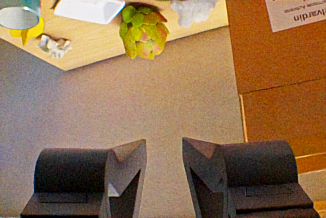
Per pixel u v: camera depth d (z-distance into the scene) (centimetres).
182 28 92.8
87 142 100.8
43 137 107.4
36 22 66.6
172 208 87.1
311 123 49.8
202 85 92.1
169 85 95.5
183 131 90.9
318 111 49.8
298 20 54.0
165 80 96.3
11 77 119.4
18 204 105.3
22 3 61.1
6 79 120.2
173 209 87.0
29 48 94.5
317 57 51.7
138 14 79.2
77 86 107.0
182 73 95.0
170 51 97.9
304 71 51.8
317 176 76.7
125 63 102.4
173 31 93.8
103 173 10.2
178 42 97.7
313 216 8.8
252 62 54.7
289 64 52.8
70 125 104.5
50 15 81.7
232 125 86.7
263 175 10.4
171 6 81.7
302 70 52.0
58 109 107.7
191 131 90.2
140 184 15.9
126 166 13.1
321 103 50.0
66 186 10.0
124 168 12.7
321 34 52.3
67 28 87.7
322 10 53.1
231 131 86.4
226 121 87.5
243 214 9.1
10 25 66.8
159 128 93.6
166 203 88.0
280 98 52.1
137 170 15.2
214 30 94.6
